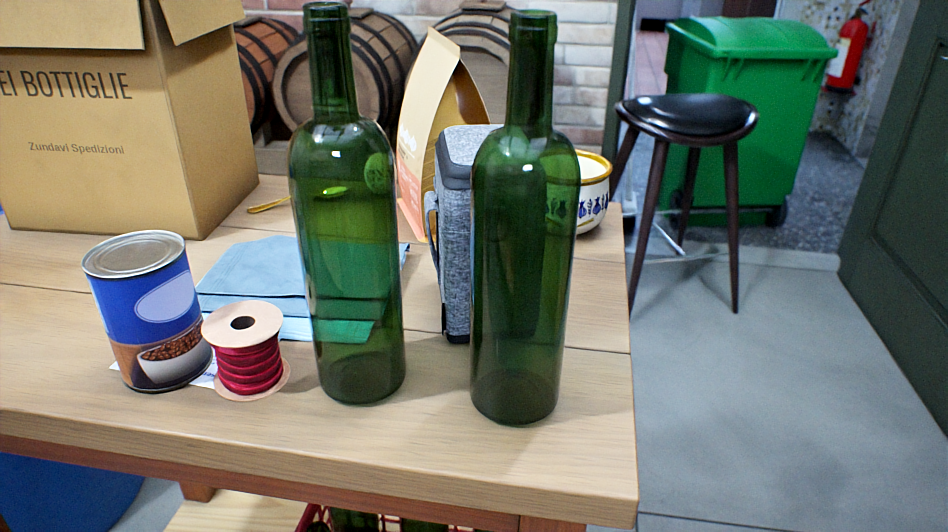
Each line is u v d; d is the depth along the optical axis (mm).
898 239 1969
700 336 2036
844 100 3692
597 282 679
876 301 2065
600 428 493
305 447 472
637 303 2197
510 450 473
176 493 1472
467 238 519
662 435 1658
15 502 1171
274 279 646
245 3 2251
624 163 2118
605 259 723
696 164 2187
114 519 1378
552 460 465
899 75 2130
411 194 757
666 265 2426
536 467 459
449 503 468
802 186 3118
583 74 2188
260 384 517
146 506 1438
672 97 1964
